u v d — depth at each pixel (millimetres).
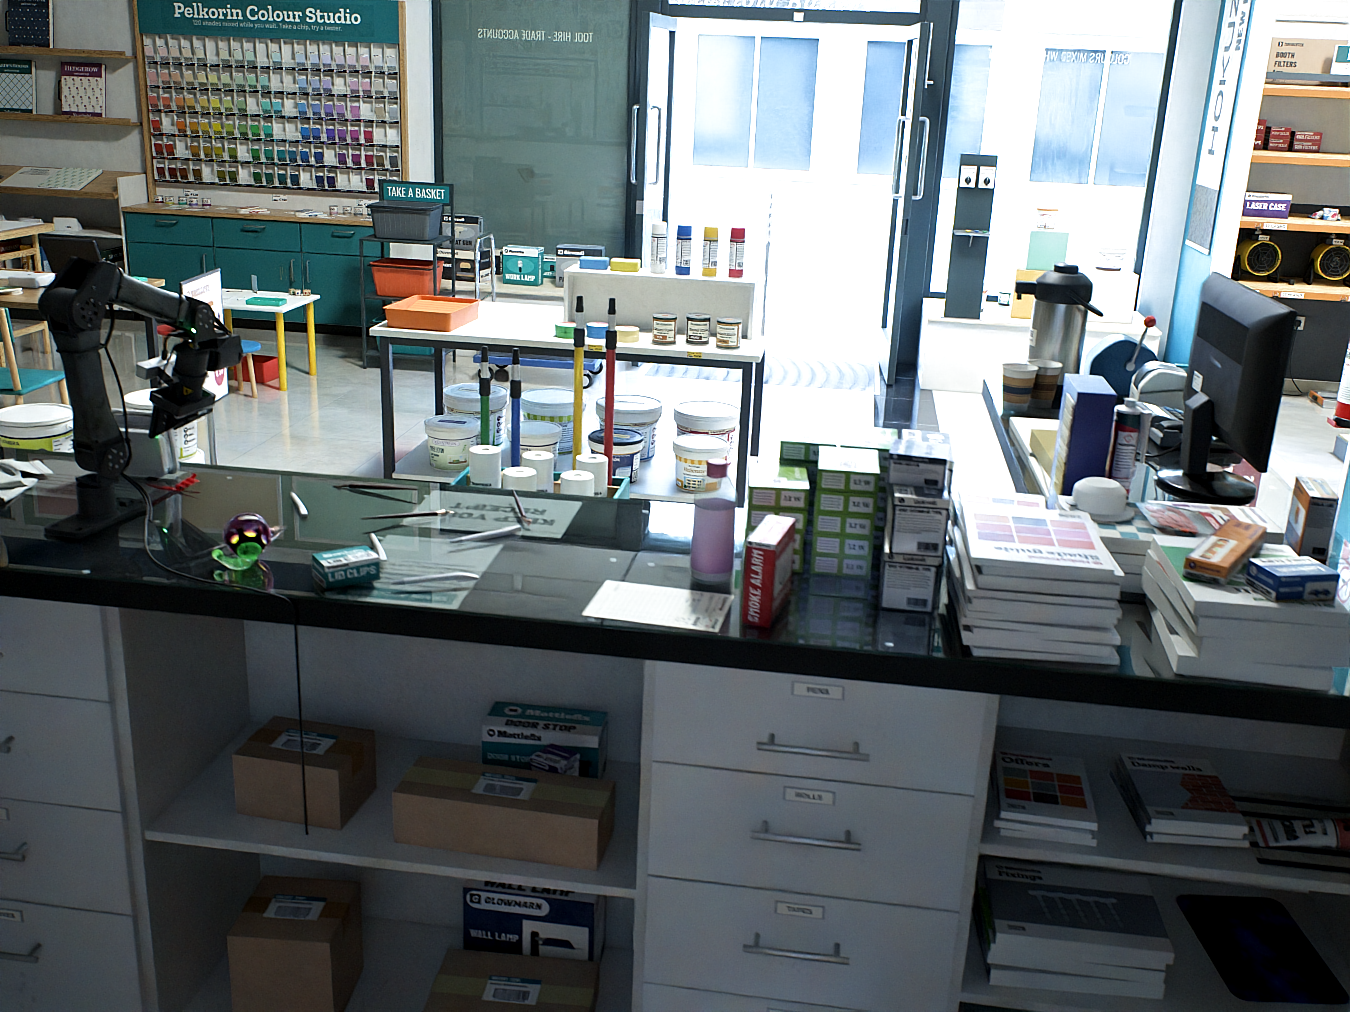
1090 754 2316
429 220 7809
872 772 1986
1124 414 2486
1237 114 7378
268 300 7451
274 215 8783
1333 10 7874
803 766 2000
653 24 7860
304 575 2115
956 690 1902
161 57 8926
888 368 8193
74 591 2063
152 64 8943
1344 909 2256
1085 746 2344
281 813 2289
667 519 2456
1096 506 2227
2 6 9017
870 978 2099
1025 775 2164
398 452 6389
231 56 8894
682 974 2148
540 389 6027
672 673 1983
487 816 2195
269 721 2390
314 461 6189
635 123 8064
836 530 2155
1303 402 8278
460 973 2477
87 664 2128
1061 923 2146
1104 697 1873
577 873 2183
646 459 5854
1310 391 8385
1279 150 7986
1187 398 2889
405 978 2562
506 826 2194
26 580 2070
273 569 2135
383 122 8840
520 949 2548
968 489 2402
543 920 2519
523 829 2190
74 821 2229
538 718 2443
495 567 2184
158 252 8977
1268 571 1846
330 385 7641
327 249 8799
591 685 2503
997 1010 2491
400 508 2452
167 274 9017
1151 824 2031
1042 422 3167
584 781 2273
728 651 1934
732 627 1987
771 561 1933
